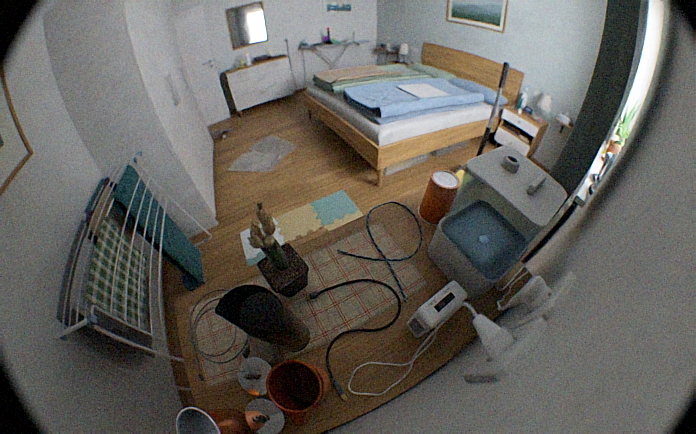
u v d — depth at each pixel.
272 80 2.901
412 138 1.598
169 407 0.562
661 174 0.061
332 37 3.005
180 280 1.252
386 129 1.515
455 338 0.363
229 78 2.518
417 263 0.481
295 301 0.424
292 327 0.284
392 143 1.546
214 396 0.277
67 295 0.268
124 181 0.625
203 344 0.345
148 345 0.615
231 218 1.637
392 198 1.735
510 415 0.068
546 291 0.183
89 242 0.414
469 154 2.166
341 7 2.746
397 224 0.555
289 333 0.277
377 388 0.312
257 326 0.240
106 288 0.370
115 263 0.438
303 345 0.351
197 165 1.455
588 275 0.135
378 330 0.384
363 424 0.226
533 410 0.057
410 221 0.560
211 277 1.287
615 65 0.118
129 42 0.462
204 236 1.517
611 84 0.144
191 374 0.298
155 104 0.813
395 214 0.577
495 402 0.095
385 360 0.347
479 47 1.995
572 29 0.882
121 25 0.359
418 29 2.604
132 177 0.691
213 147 2.434
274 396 0.234
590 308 0.091
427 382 0.287
